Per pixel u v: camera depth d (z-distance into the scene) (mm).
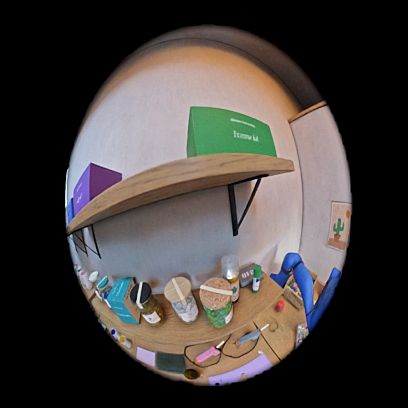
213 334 131
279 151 384
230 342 255
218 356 171
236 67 296
